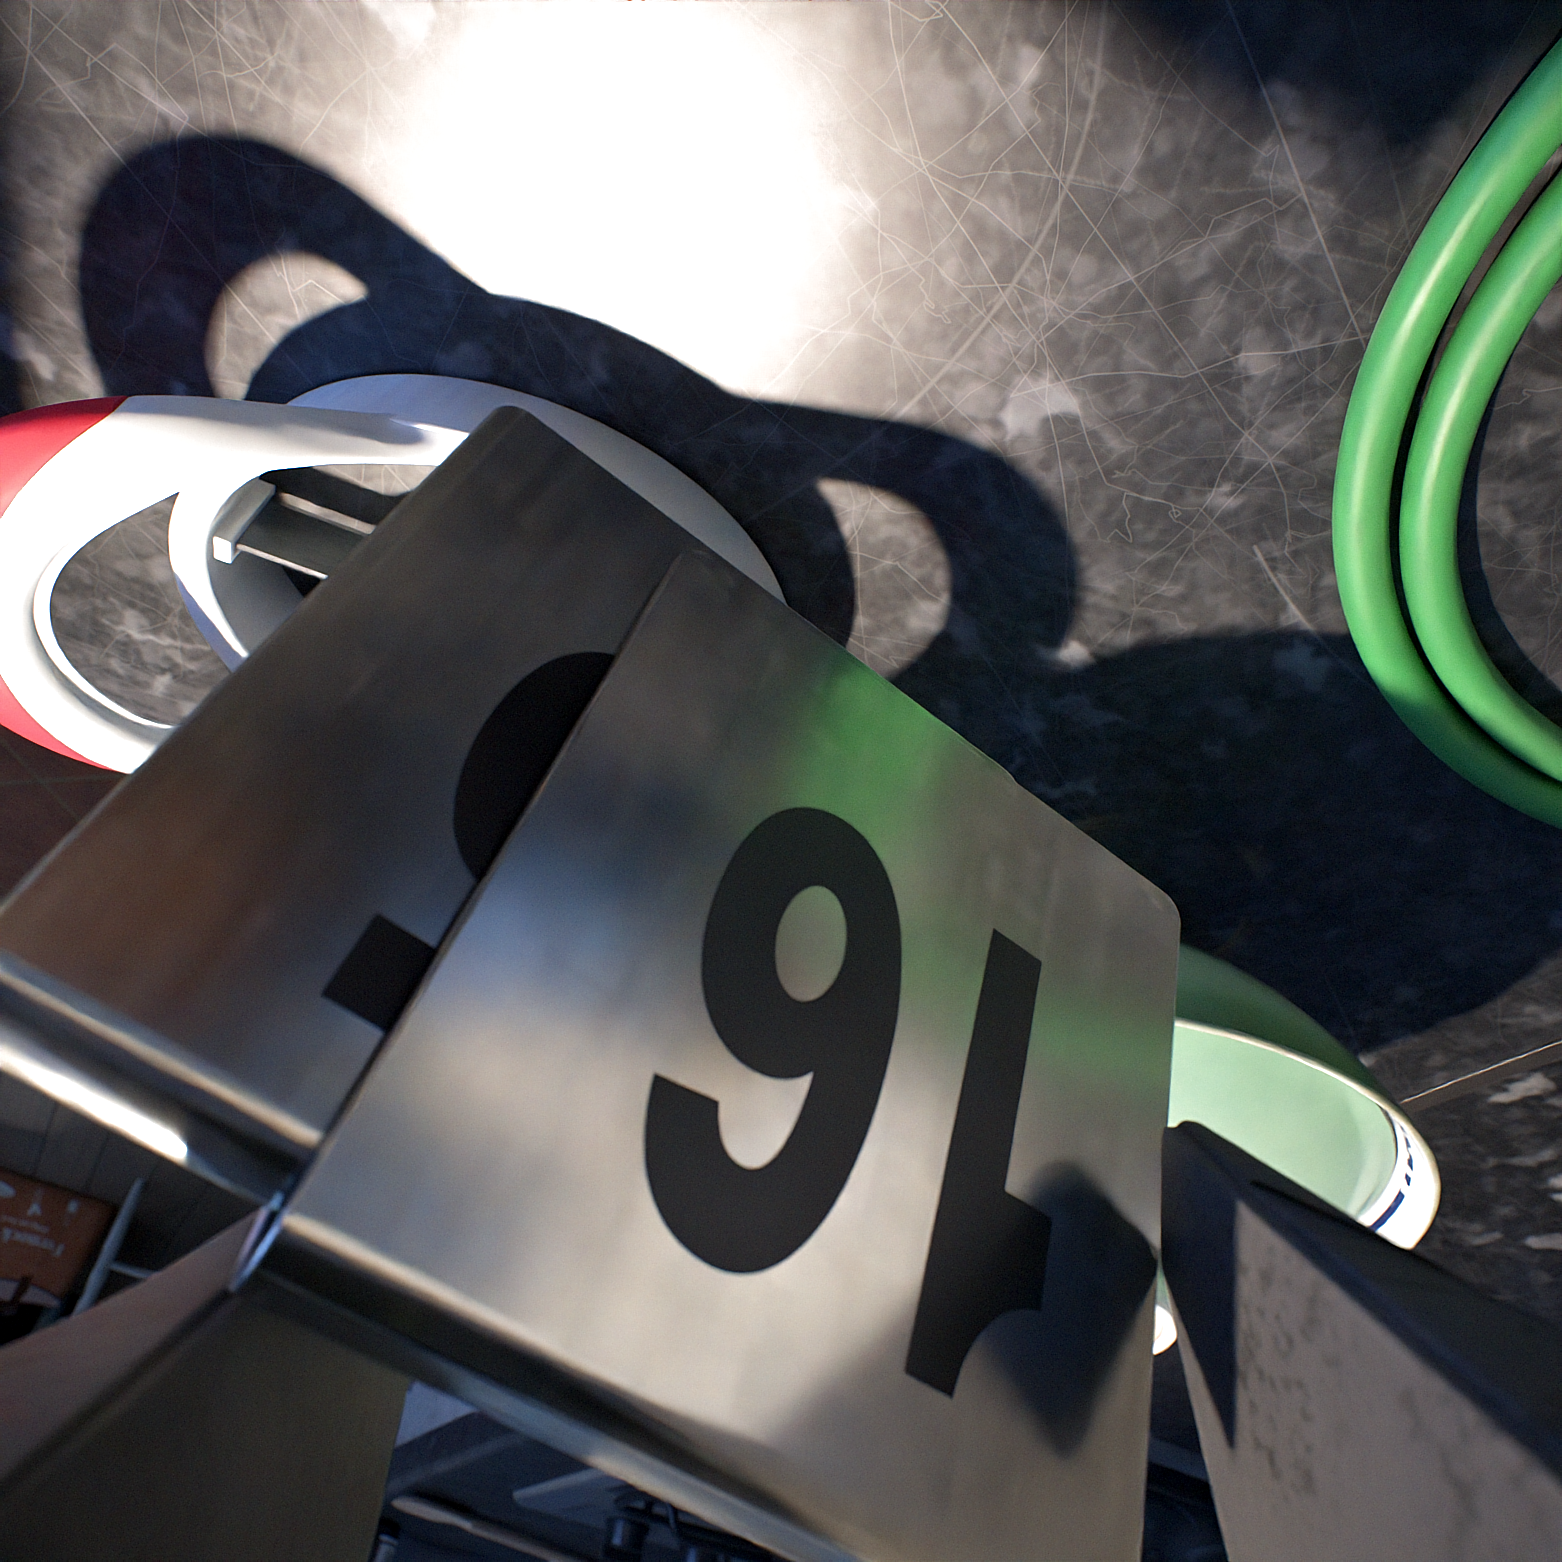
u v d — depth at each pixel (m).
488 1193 0.065
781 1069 0.080
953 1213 0.082
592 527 0.099
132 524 0.249
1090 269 0.183
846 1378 0.072
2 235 0.205
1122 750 0.258
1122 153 0.171
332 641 0.079
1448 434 0.185
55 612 0.273
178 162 0.191
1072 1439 0.079
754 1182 0.075
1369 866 0.274
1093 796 0.270
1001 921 0.100
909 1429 0.073
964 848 0.102
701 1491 0.066
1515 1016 0.308
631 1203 0.070
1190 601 0.227
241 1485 0.062
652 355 0.204
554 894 0.077
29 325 0.217
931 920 0.095
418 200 0.190
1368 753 0.249
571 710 0.088
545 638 0.090
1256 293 0.183
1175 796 0.266
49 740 0.222
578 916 0.077
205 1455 0.059
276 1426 0.066
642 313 0.199
